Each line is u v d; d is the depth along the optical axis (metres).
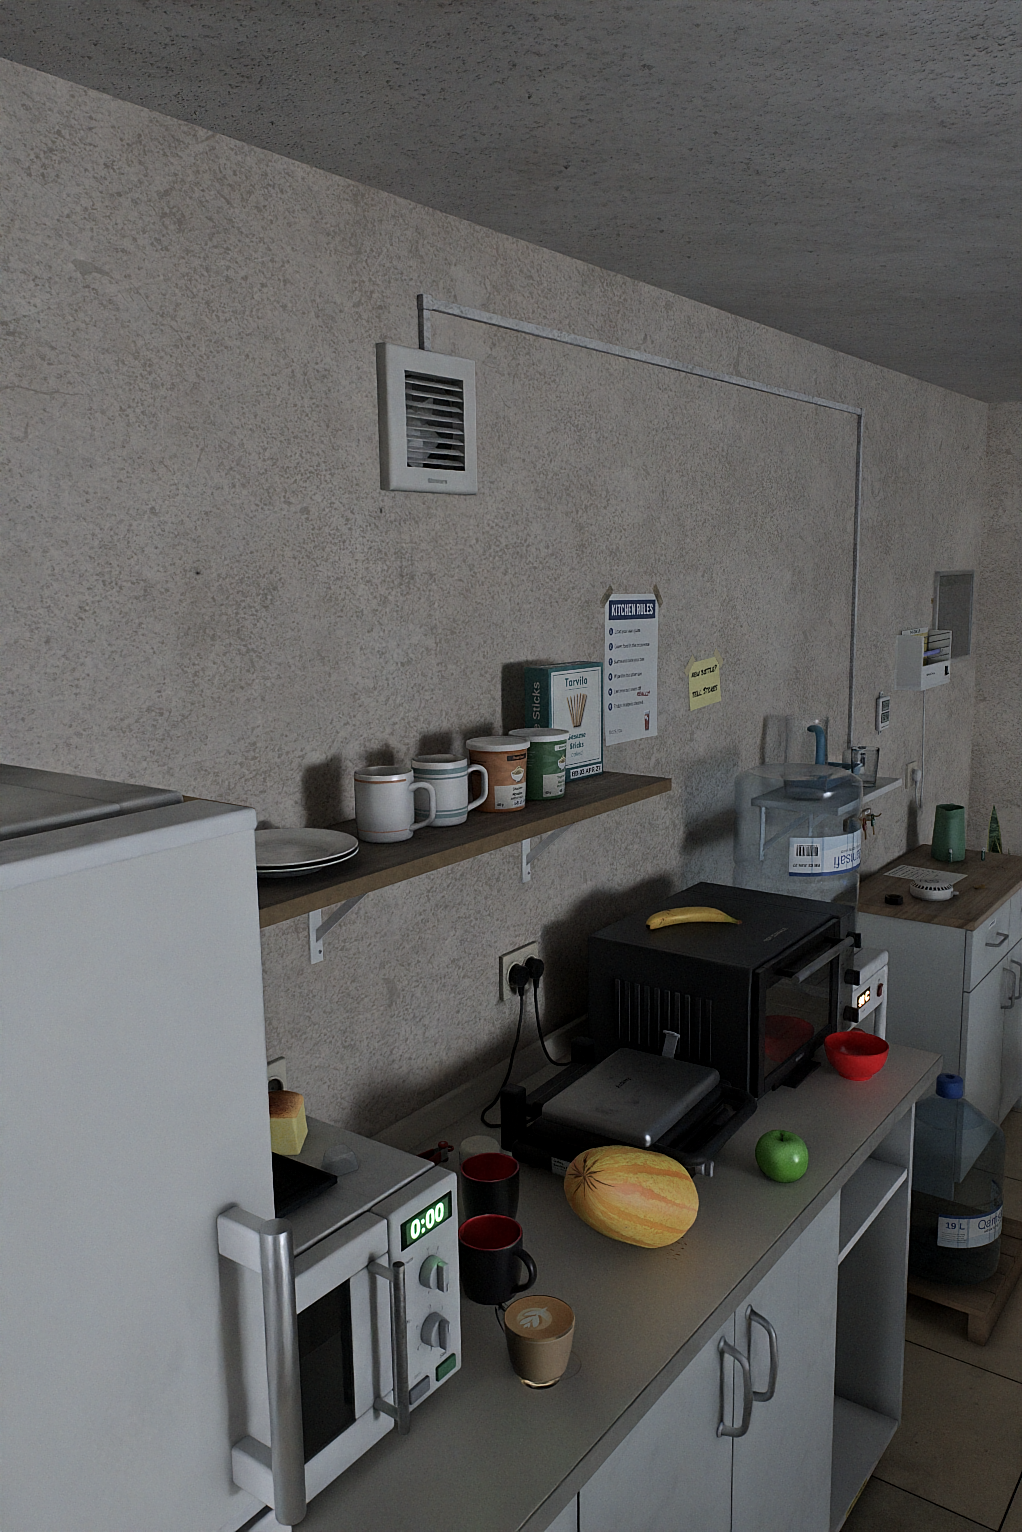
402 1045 1.923
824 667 3.240
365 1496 1.208
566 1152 1.798
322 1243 1.199
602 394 2.233
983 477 4.314
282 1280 0.685
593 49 1.253
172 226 1.437
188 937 0.673
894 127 1.496
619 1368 1.393
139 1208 0.662
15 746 1.329
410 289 1.784
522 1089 1.866
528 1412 1.323
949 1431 2.516
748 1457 1.696
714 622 2.686
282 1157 1.336
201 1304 0.705
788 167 1.643
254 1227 0.695
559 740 1.878
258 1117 0.729
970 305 2.578
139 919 0.645
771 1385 1.637
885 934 3.347
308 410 1.640
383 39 1.220
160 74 1.298
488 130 1.483
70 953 0.612
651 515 2.418
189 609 1.506
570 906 2.298
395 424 1.748
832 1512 2.160
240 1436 0.740
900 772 3.842
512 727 2.092
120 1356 0.660
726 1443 1.627
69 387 1.345
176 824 0.663
